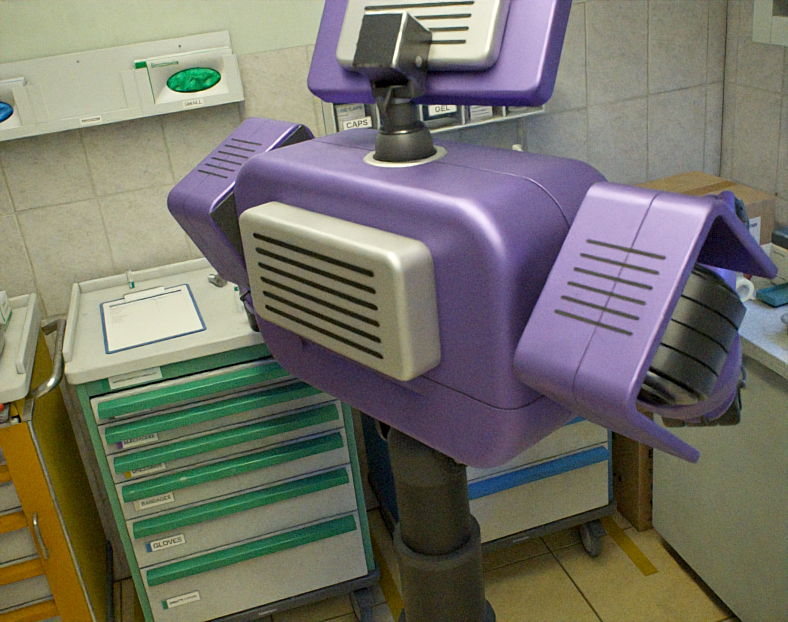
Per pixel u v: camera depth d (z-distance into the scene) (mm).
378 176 970
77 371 1866
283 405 2039
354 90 1084
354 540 2240
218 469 2018
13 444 1831
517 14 976
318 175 1023
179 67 2115
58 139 2170
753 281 2035
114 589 2644
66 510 2051
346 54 1069
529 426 916
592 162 2627
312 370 1170
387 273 884
